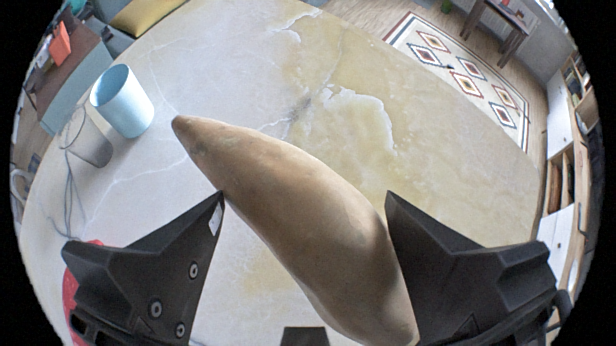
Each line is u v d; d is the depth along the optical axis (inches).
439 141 14.18
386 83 15.37
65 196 11.17
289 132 13.64
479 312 2.06
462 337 2.14
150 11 33.90
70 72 18.47
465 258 2.52
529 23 50.50
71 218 10.77
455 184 13.28
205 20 16.77
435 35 66.36
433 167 13.54
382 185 12.96
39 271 8.49
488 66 64.81
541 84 68.35
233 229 11.70
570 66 43.83
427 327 3.17
